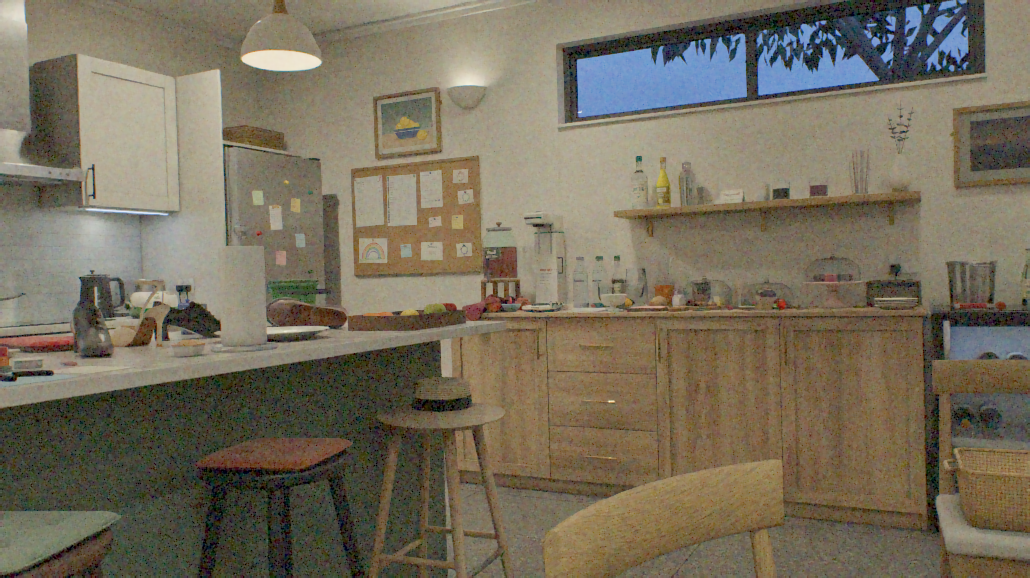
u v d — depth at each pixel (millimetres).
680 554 3060
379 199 4920
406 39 4818
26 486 1558
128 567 1751
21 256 3943
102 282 4053
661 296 3970
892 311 3253
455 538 2269
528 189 4482
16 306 3917
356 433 2450
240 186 4274
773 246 3901
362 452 2474
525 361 4024
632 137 4205
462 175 4653
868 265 3714
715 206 3804
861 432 3336
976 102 3503
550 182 4421
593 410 3859
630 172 4215
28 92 3758
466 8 4605
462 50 4648
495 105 4561
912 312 3221
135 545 1767
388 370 2600
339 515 1891
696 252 4070
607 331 3816
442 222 4723
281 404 2171
